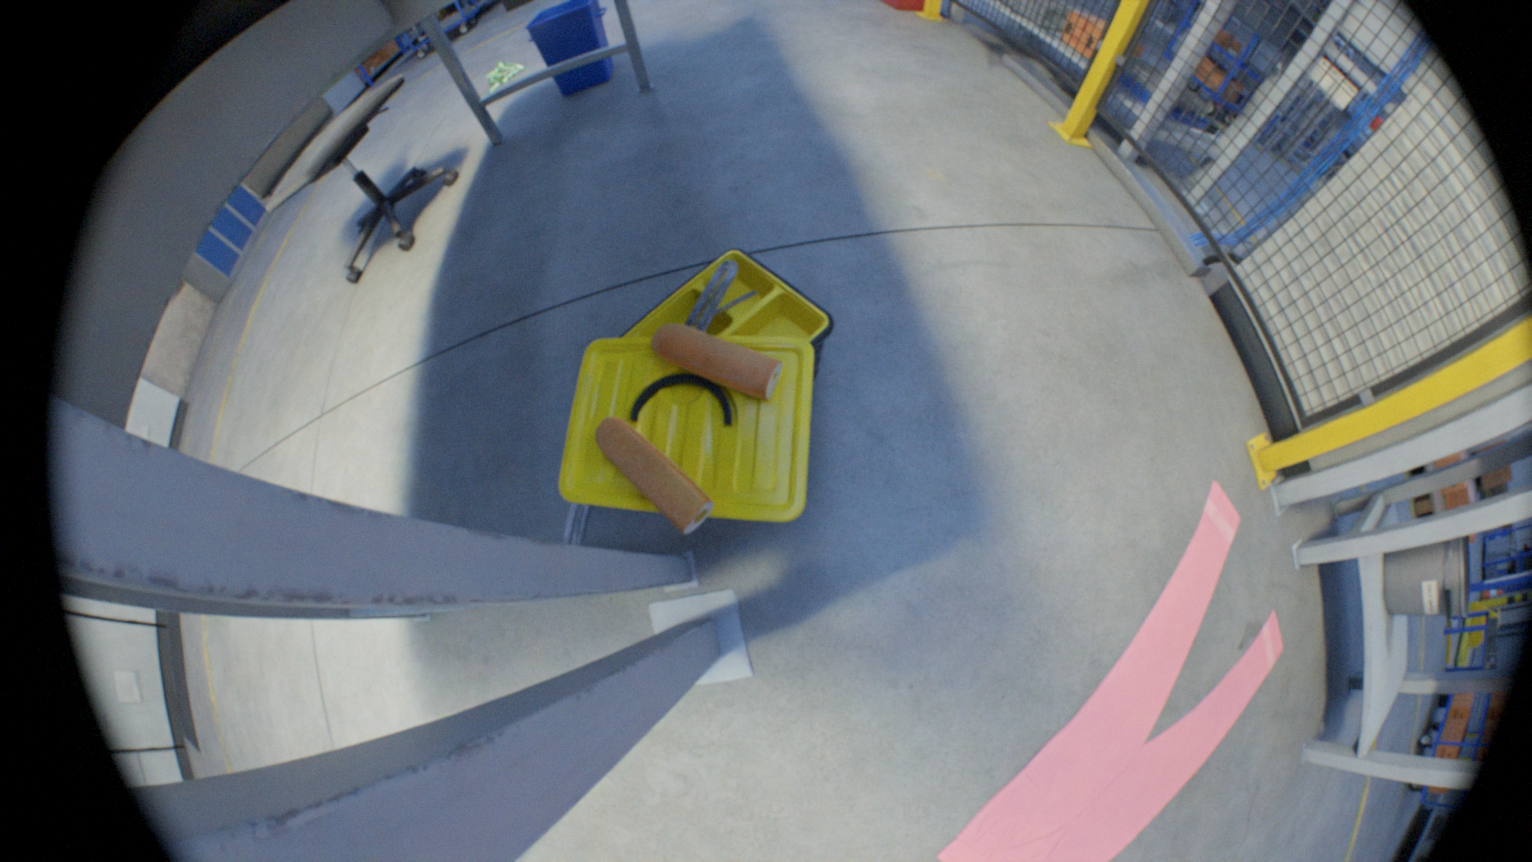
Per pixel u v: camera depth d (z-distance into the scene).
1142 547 0.596
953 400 0.678
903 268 0.760
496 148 0.982
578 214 0.831
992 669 0.550
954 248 0.780
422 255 0.837
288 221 1.160
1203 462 0.640
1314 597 0.520
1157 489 0.626
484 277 0.787
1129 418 0.669
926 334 0.716
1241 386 0.697
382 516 0.114
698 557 0.608
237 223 0.980
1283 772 0.380
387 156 1.130
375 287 0.819
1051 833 0.443
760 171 0.853
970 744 0.515
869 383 0.687
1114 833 0.424
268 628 0.501
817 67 1.044
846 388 0.685
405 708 0.501
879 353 0.704
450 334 0.742
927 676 0.552
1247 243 0.884
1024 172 0.877
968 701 0.537
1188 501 0.617
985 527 0.616
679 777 0.504
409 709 0.501
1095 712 0.511
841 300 0.737
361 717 0.477
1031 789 0.477
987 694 0.539
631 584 0.368
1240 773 0.416
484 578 0.171
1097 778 0.470
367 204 0.996
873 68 1.048
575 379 0.697
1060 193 0.858
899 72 1.043
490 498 0.632
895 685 0.549
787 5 1.315
